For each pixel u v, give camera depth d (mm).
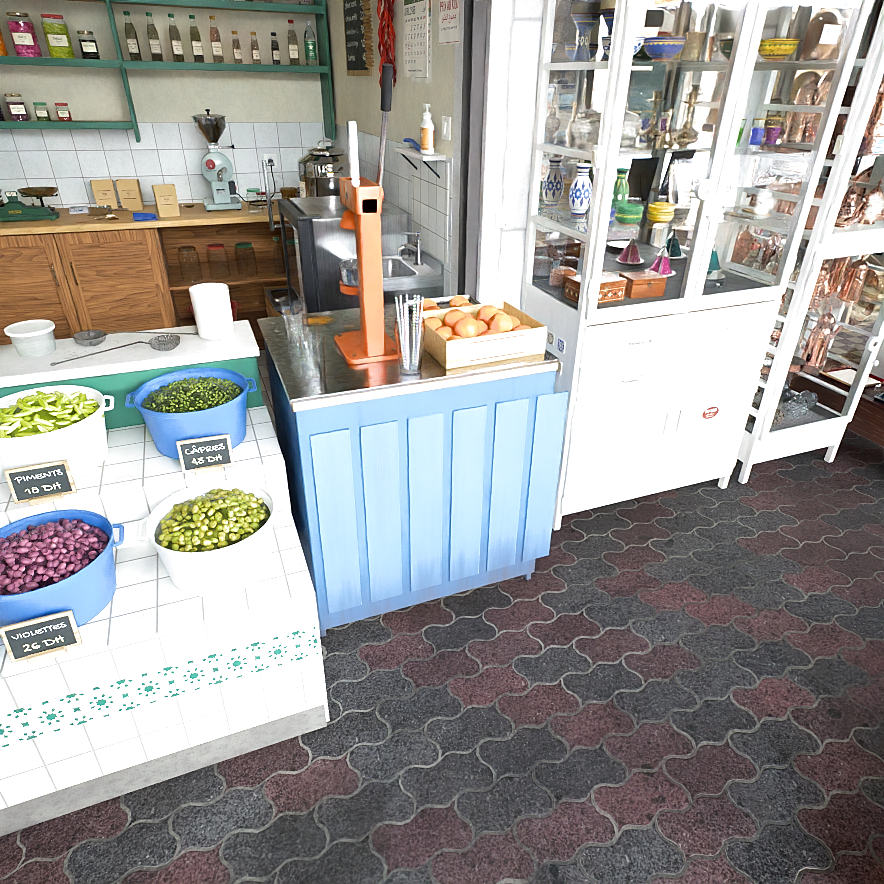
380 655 2034
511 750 1755
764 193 2170
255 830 1570
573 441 2381
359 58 3327
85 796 1598
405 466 1872
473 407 1858
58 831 1568
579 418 2337
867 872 1510
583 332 2179
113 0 3401
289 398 1631
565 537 2566
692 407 2529
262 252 4472
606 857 1523
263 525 1561
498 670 1988
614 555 2472
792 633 2141
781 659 2043
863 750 1776
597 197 1960
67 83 3680
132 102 3747
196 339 1984
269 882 1470
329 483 1794
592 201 1981
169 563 1485
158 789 1656
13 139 3707
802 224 2290
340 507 1847
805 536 2593
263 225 4392
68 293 3656
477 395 1848
